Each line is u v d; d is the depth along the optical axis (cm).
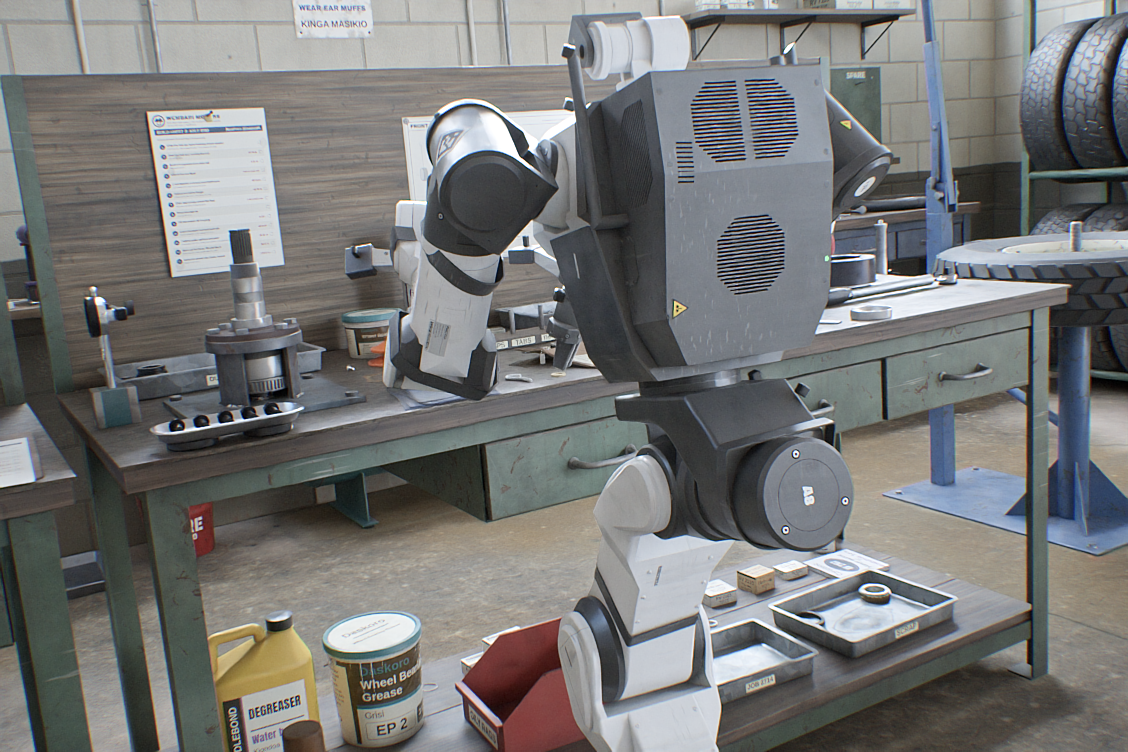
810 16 493.2
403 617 215.2
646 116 105.3
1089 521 337.3
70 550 379.9
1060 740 219.5
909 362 211.4
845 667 222.4
